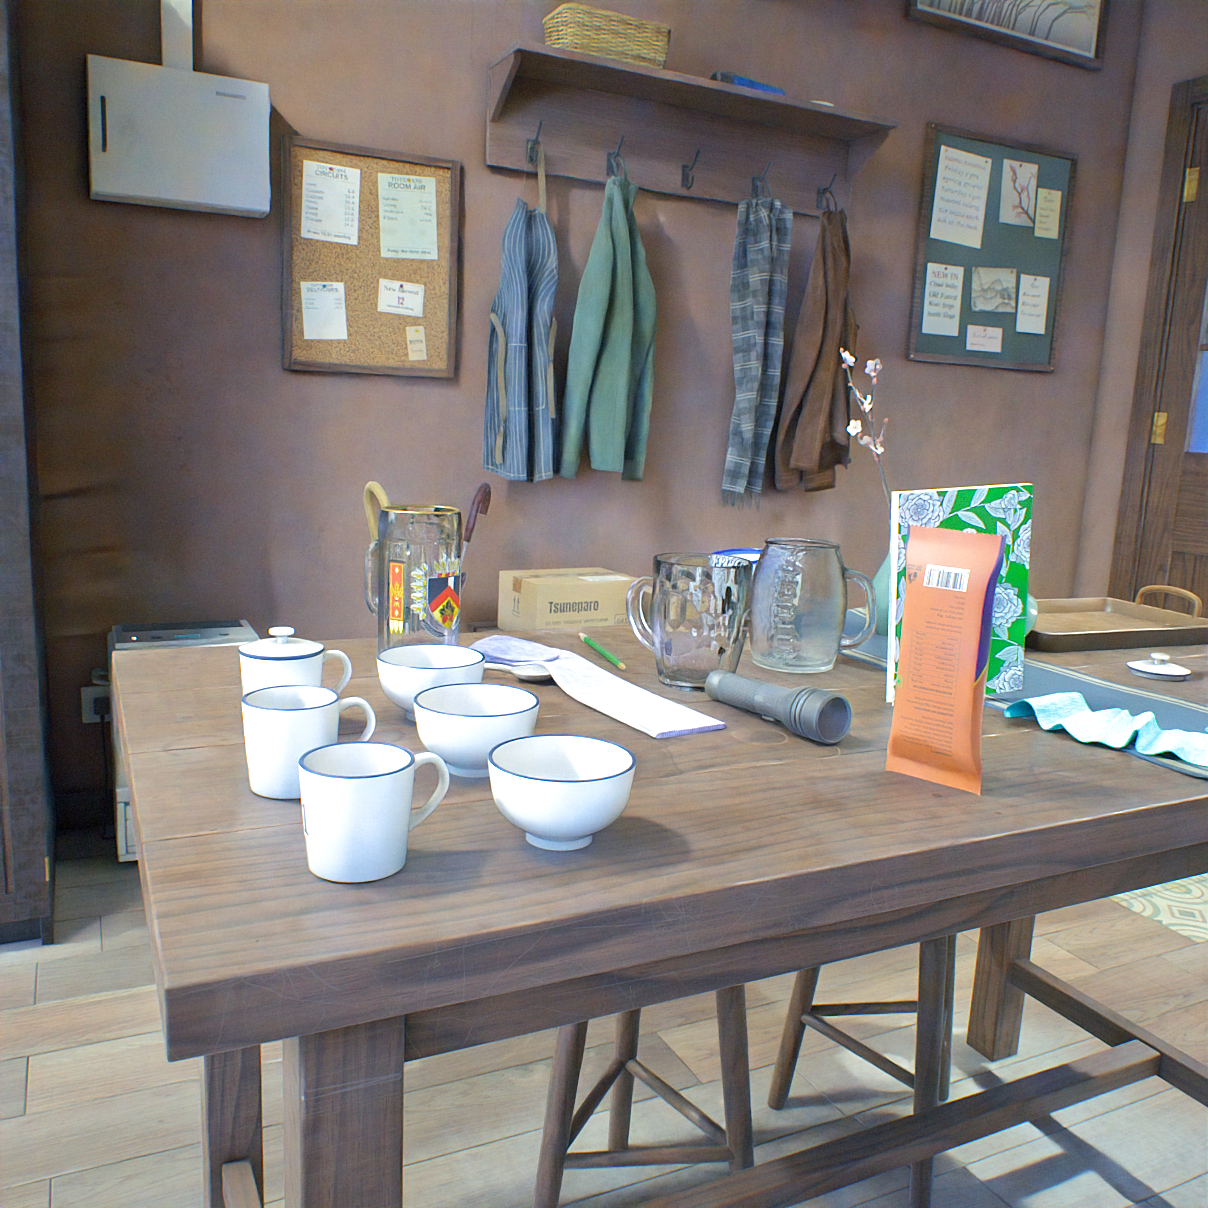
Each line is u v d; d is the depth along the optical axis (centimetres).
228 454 248.6
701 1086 163.1
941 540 79.7
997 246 338.5
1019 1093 135.9
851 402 325.5
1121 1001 193.0
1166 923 225.0
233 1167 115.9
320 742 73.0
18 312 173.5
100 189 218.7
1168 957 210.2
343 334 253.6
